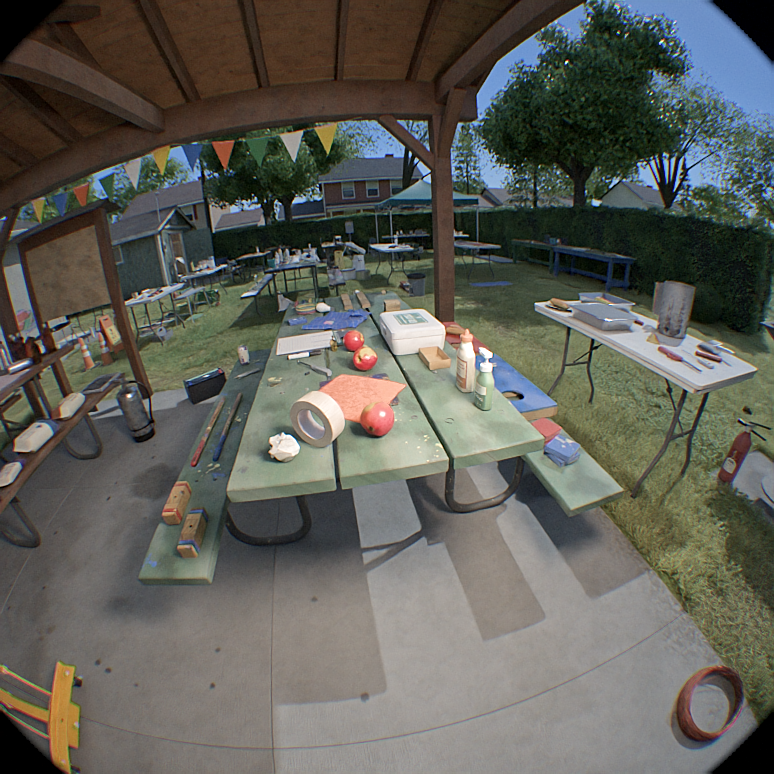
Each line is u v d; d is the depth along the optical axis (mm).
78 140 1650
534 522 1408
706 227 3774
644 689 655
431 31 1489
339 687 841
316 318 1804
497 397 935
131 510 1536
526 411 1338
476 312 4515
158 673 802
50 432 1364
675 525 1197
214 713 715
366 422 773
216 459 1223
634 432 1869
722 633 699
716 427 1753
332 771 588
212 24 1212
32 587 964
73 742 393
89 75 837
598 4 3755
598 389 2360
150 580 746
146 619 991
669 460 1565
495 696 775
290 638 998
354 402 948
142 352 3990
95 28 798
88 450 2044
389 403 936
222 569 1256
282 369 1208
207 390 2689
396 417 877
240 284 8852
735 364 1087
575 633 915
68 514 1449
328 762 614
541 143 7555
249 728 689
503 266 8704
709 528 1120
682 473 1468
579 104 5111
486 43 1242
